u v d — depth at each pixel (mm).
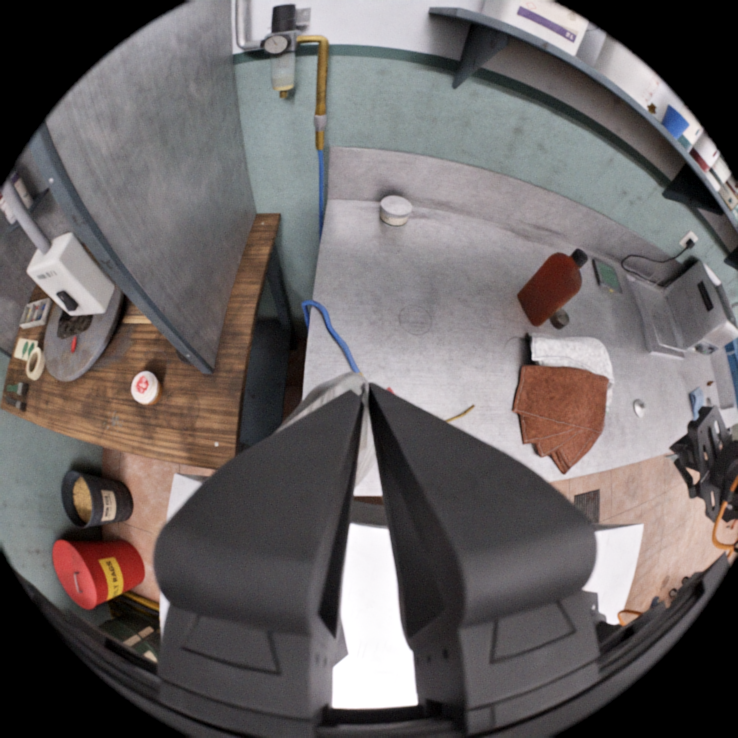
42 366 494
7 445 439
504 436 529
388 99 438
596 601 388
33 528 470
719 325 507
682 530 1260
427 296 614
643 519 1300
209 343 542
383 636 370
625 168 450
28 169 246
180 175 320
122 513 972
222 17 172
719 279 582
